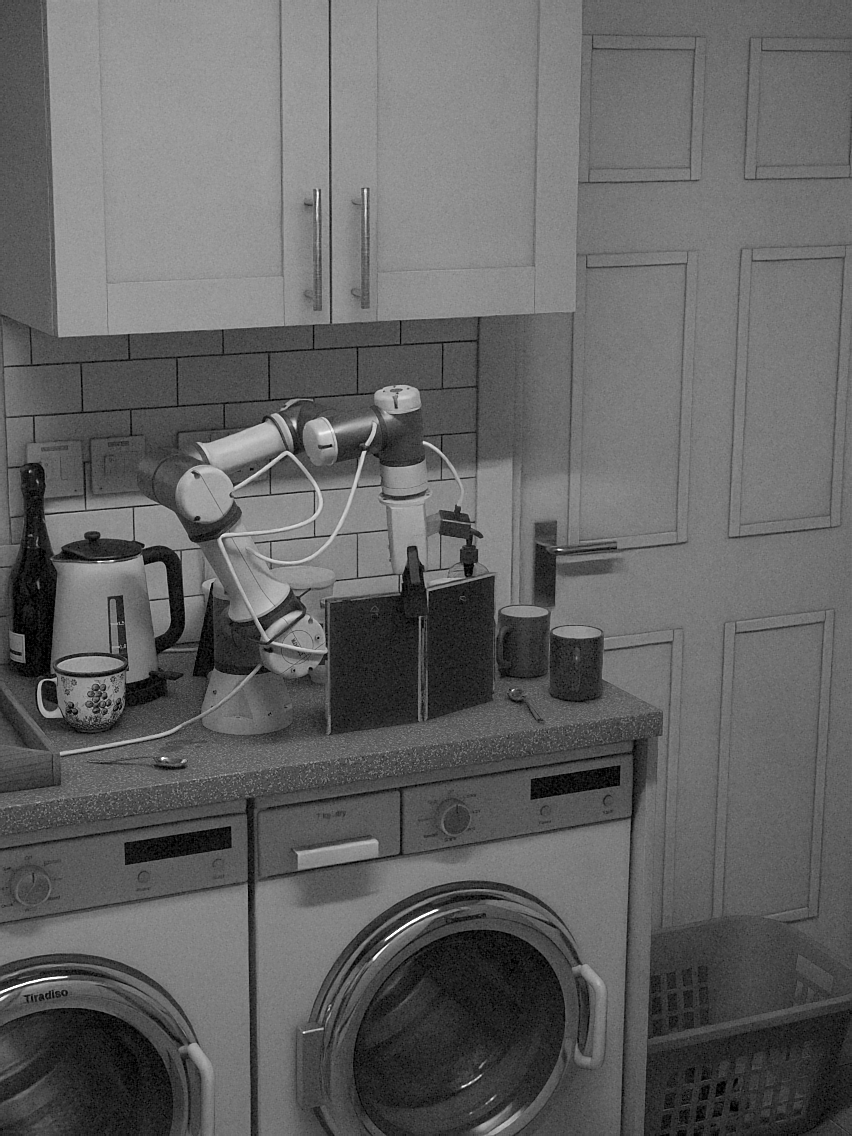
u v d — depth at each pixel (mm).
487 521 3483
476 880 2986
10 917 2683
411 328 3352
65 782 2667
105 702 2837
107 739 2837
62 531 3174
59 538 3174
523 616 3182
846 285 3742
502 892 2981
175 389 3202
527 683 3107
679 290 3599
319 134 2880
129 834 2730
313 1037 2890
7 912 2679
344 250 2934
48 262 2785
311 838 2849
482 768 2945
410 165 2957
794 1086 3565
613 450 3613
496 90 2989
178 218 2828
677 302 3603
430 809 2921
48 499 3153
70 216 2755
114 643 2964
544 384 3525
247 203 2865
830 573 3878
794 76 3604
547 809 3001
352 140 2903
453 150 2981
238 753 2783
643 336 3589
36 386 3106
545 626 3123
